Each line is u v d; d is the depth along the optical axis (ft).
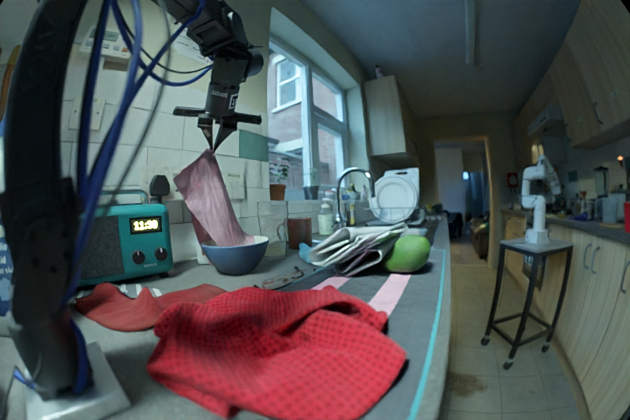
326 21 3.812
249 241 1.608
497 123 7.650
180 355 0.364
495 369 2.612
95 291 0.734
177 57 1.519
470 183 29.263
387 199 3.810
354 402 0.330
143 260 1.046
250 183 2.375
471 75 5.238
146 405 0.276
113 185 1.203
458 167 18.453
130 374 0.357
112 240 0.928
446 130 9.277
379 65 5.632
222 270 1.320
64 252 0.245
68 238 0.252
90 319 0.540
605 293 1.000
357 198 5.415
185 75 1.633
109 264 0.901
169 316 0.548
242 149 2.267
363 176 5.651
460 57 4.465
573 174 3.476
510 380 2.150
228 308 0.792
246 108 2.282
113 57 0.965
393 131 5.283
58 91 0.199
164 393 0.335
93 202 0.266
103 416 0.178
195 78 0.825
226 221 1.368
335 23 3.879
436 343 0.530
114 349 0.434
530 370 2.092
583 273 1.728
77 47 0.684
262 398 0.314
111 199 0.267
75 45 0.659
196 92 1.742
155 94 1.404
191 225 1.787
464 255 11.180
